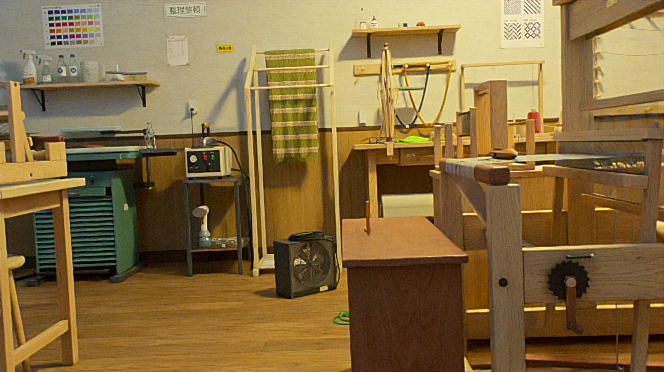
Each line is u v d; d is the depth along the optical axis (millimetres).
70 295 2399
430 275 1488
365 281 1492
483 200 1728
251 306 3164
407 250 1545
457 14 4352
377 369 1505
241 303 3233
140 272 4183
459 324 1494
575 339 2458
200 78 4414
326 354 2397
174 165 4458
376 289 1493
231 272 4047
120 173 4039
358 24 4369
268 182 4453
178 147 4449
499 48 4362
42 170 2238
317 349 2460
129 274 4045
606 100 1885
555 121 4381
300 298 3284
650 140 1495
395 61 4381
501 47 4355
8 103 2056
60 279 2387
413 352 1501
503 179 1445
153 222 4487
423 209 4004
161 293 3541
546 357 1920
